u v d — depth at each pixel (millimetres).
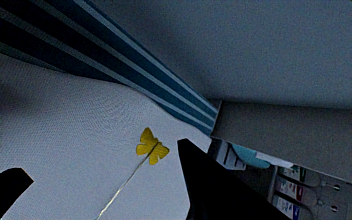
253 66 164
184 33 153
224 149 342
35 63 91
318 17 91
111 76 126
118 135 138
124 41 131
